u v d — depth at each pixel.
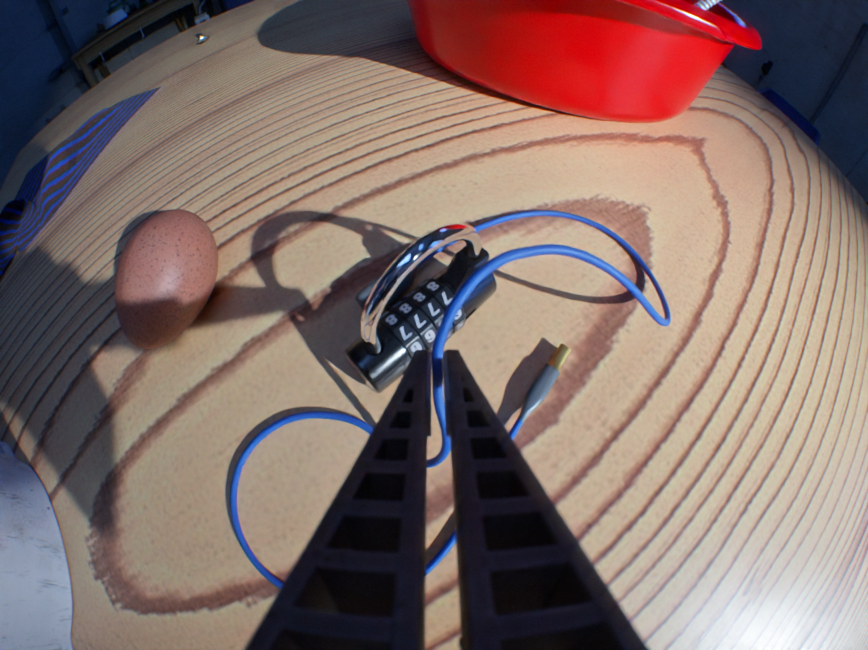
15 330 0.180
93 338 0.179
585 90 0.228
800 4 0.440
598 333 0.183
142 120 0.301
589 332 0.183
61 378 0.165
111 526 0.130
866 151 0.557
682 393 0.168
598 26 0.171
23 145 1.128
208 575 0.127
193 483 0.147
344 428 0.162
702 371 0.173
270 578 0.127
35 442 0.143
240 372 0.172
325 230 0.211
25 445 0.141
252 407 0.165
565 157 0.244
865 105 0.455
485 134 0.253
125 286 0.134
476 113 0.266
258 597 0.125
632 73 0.201
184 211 0.159
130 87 0.369
